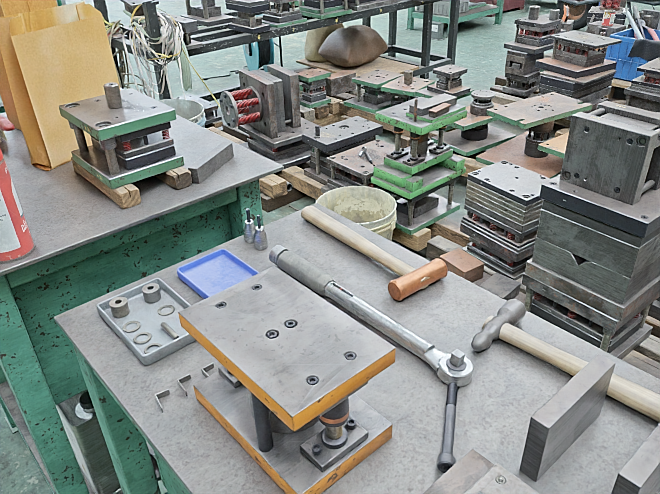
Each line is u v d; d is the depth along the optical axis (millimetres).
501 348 768
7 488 1543
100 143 969
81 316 852
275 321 622
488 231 2013
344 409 575
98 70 1184
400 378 728
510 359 750
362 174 2385
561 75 3269
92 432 1212
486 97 2894
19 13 1065
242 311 638
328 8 3637
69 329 828
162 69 2971
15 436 1689
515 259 1946
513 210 1892
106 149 971
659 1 4792
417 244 2299
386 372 738
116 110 1017
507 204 1905
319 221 1026
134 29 2945
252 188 1145
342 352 578
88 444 1217
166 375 745
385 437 641
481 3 5884
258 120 2830
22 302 980
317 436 617
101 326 832
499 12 5899
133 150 1006
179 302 862
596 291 1564
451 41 4507
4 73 1267
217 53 5335
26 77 1062
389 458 629
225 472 621
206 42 3169
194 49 3121
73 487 1136
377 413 654
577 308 1618
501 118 2670
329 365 564
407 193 2191
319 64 4481
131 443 934
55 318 850
